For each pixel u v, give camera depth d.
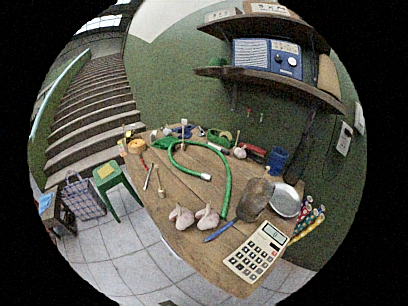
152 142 0.589
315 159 0.297
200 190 0.342
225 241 0.203
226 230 0.229
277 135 0.434
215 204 0.299
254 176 0.400
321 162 0.270
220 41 0.427
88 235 0.482
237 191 0.340
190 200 0.308
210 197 0.320
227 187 0.335
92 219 0.668
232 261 0.146
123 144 0.559
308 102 0.261
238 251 0.168
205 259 0.164
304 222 0.263
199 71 0.405
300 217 0.281
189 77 0.728
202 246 0.193
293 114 0.340
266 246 0.163
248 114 0.504
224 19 0.191
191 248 0.188
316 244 0.204
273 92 0.376
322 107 0.198
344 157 0.146
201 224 0.215
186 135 0.660
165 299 0.208
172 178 0.379
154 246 0.666
